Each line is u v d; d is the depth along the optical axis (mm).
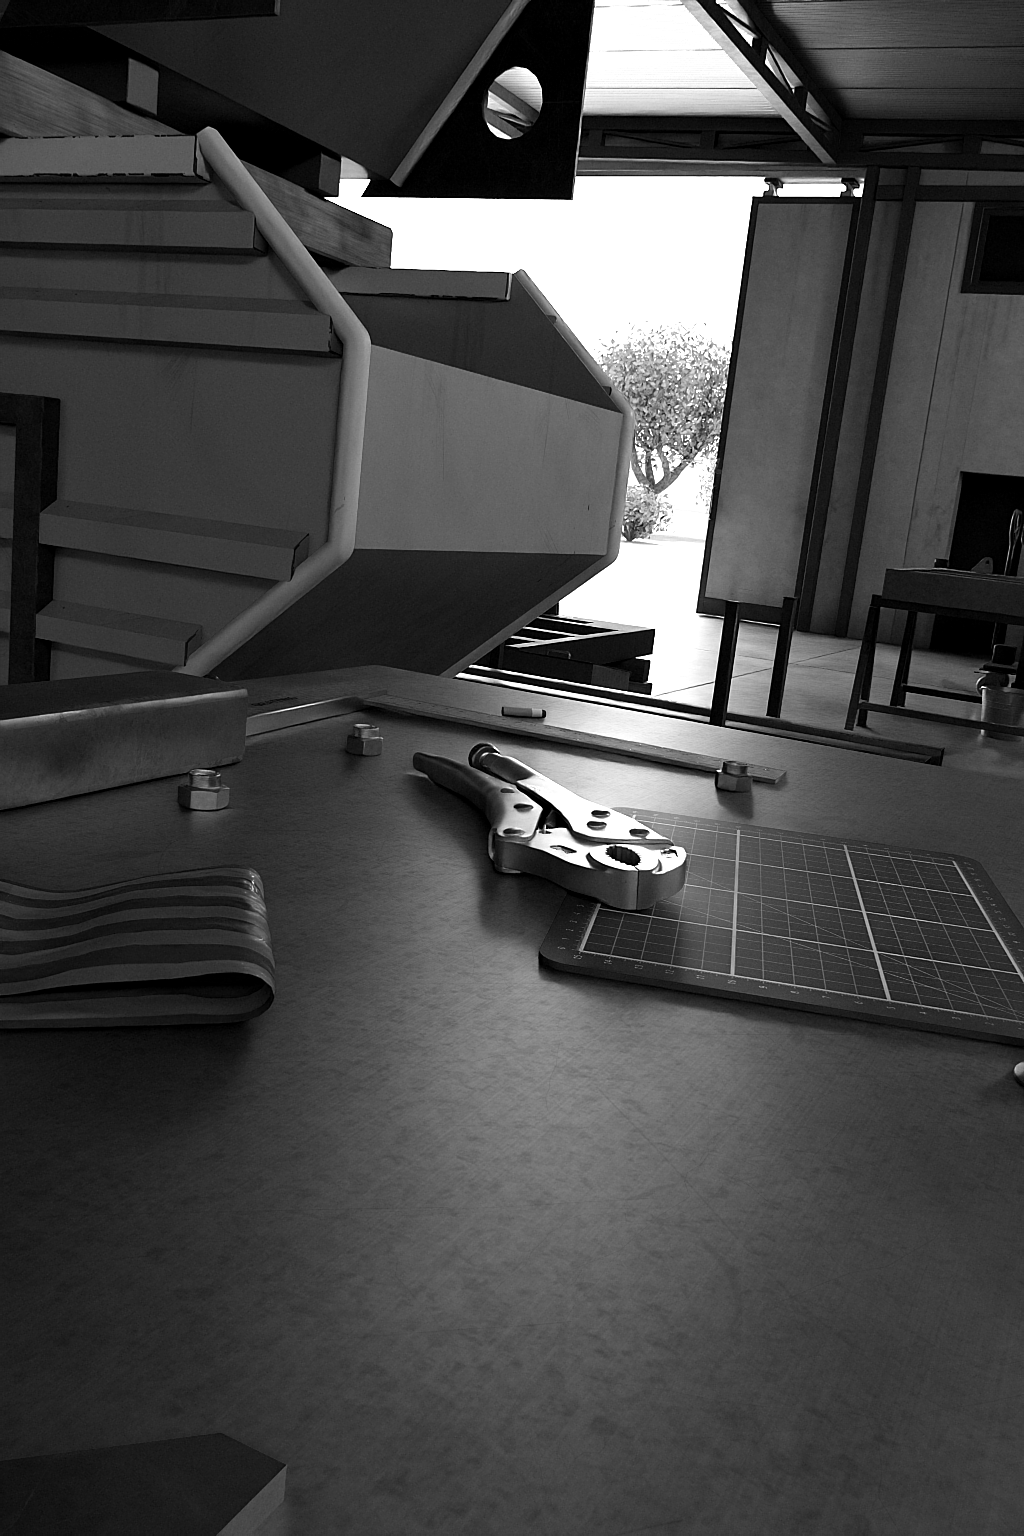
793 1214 293
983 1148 335
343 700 836
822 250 12931
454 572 2435
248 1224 265
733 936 474
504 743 805
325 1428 211
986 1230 295
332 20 2564
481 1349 235
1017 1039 406
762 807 706
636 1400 226
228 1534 183
